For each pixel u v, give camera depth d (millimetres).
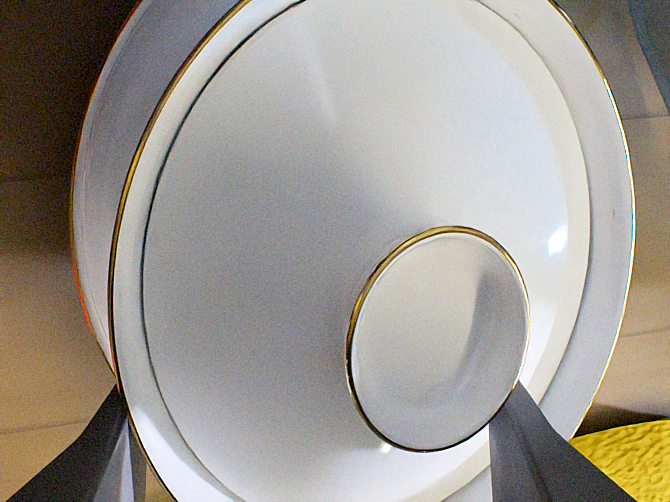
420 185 215
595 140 235
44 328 278
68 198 271
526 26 226
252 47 211
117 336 213
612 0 299
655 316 327
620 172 235
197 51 204
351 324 199
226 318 217
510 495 215
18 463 284
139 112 253
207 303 217
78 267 249
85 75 265
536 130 228
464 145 219
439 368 213
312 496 235
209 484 231
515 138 225
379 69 214
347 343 199
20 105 263
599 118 232
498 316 212
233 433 226
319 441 227
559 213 234
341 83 213
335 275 213
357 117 213
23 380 279
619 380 329
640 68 306
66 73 264
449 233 199
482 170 220
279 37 212
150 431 221
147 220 216
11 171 266
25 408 281
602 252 242
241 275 214
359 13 214
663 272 324
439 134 216
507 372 211
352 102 213
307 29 212
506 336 212
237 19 205
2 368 277
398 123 214
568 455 202
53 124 266
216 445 228
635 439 328
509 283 207
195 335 219
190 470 228
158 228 215
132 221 210
